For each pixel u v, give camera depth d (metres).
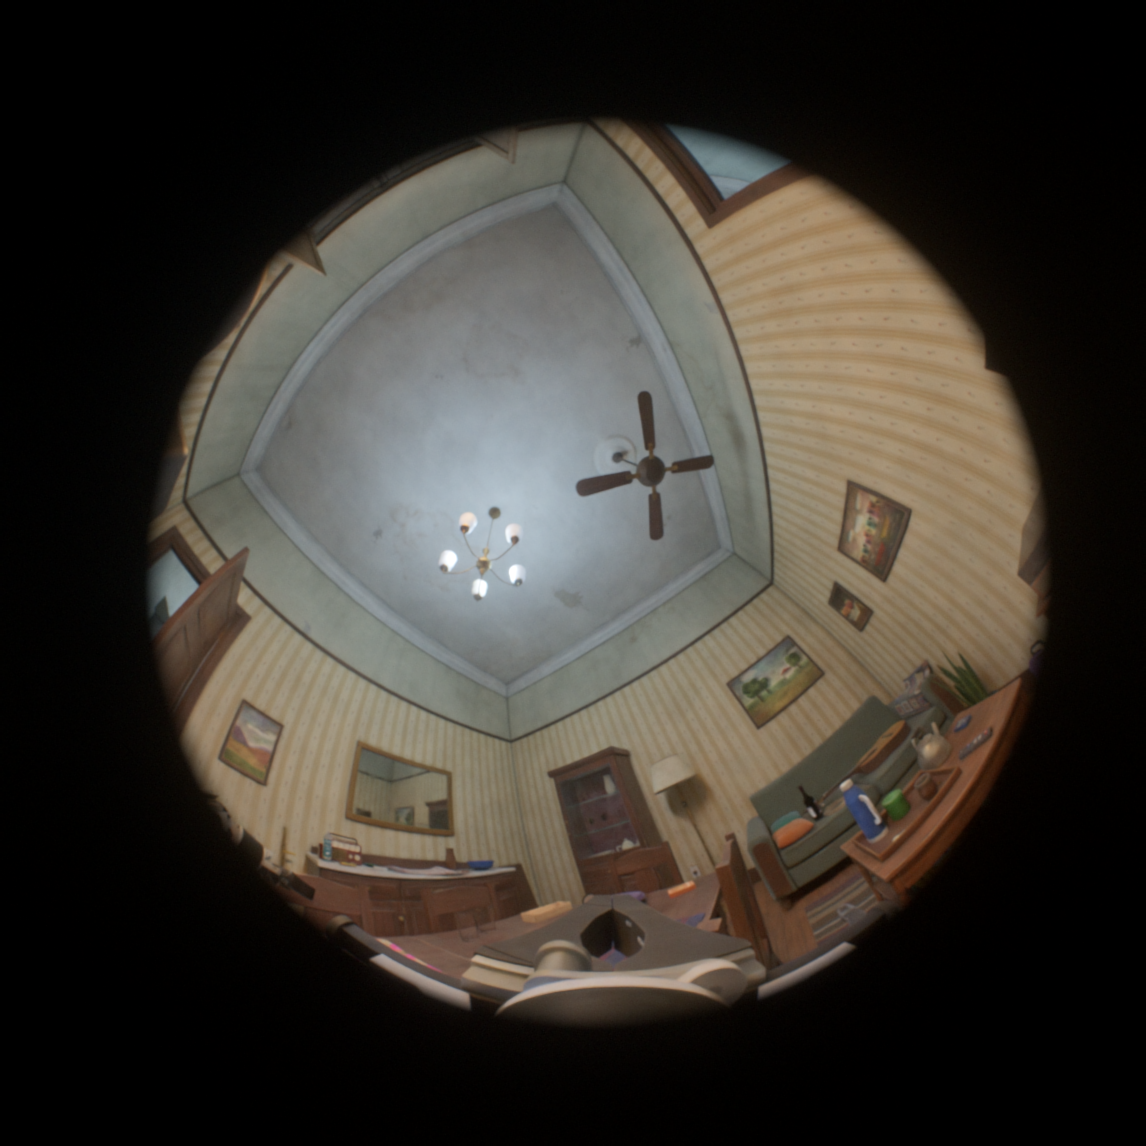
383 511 1.929
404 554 2.232
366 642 2.011
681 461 1.778
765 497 2.086
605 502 2.647
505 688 3.784
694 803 1.701
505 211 0.662
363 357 1.110
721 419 1.948
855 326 0.439
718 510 3.058
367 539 1.991
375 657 2.029
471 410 1.768
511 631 3.229
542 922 0.359
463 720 2.666
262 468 1.040
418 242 0.592
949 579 0.557
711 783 1.767
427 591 2.544
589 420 2.129
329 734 1.095
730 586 3.155
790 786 1.268
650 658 3.087
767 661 2.275
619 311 1.573
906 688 1.003
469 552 2.479
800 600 2.374
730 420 1.849
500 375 1.678
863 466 0.922
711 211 0.405
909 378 0.368
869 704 1.266
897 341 0.306
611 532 2.869
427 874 0.710
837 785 0.881
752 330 0.983
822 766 1.214
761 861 0.700
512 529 1.527
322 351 0.848
